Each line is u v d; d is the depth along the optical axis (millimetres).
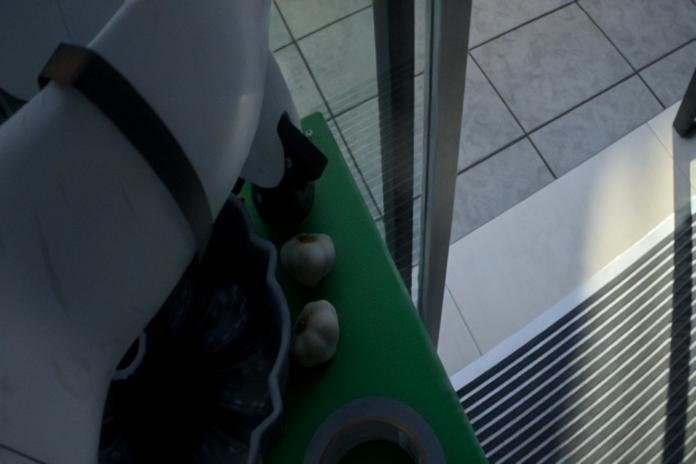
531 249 1666
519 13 2161
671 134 1817
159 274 154
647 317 1516
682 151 1778
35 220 118
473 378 1500
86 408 131
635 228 1660
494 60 2048
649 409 1389
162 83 137
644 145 1805
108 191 129
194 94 146
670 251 1602
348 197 531
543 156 1823
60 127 120
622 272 1591
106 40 128
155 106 136
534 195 1754
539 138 1858
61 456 116
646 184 1731
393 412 388
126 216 135
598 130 1853
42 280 120
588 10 2148
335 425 387
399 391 441
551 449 1381
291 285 494
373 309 476
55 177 120
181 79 142
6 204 114
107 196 130
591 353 1488
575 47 2051
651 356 1460
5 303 112
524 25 2130
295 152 390
